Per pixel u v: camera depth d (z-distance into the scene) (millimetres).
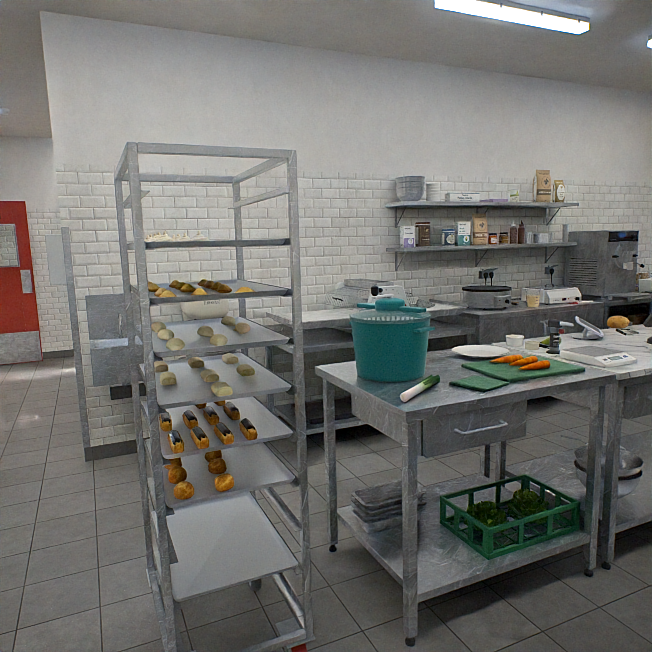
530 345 2647
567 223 5284
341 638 1984
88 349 3623
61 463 3684
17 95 5016
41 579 2389
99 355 3298
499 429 1956
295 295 1597
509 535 2277
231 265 3953
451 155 4622
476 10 3248
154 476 1494
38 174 6940
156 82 3582
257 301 4071
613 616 2060
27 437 4217
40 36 3651
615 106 5347
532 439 3890
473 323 4157
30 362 7059
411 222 4543
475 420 1903
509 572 2349
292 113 3994
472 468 3425
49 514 2976
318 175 4143
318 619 2087
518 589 2233
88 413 3676
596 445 2199
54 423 4541
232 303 3993
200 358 2060
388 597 2205
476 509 2295
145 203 3652
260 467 1831
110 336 3655
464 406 1850
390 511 2327
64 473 3518
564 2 3343
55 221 7090
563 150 5140
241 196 3917
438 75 4466
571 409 4541
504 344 2812
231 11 3343
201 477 1765
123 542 2672
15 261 6961
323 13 3408
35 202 6967
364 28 3665
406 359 2099
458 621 2056
